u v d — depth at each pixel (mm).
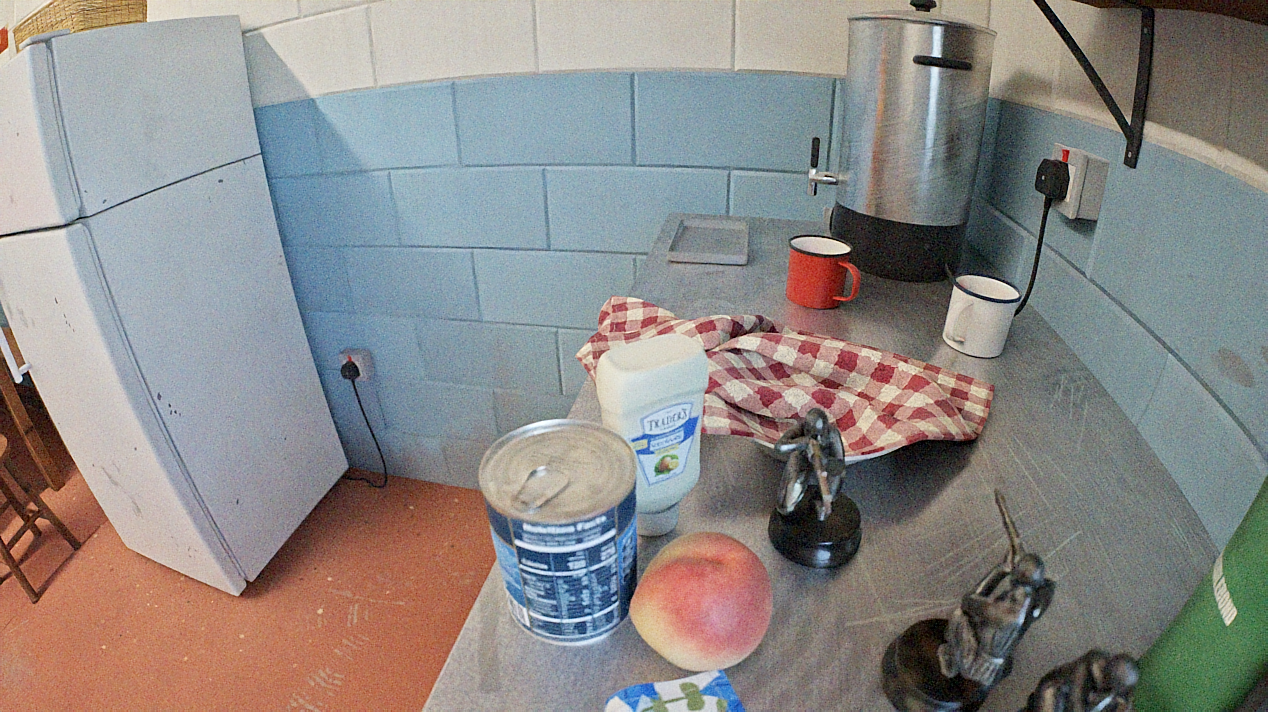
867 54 731
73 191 808
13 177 769
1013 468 453
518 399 1553
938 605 339
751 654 323
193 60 1026
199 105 1075
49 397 1111
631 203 1221
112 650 1130
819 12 947
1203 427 379
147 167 972
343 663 1213
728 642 279
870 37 716
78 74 752
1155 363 467
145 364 1031
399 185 1309
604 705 297
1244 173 311
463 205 1303
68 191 794
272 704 1090
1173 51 386
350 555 1525
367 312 1519
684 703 293
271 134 1306
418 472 1796
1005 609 233
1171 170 429
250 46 1191
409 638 1291
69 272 848
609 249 1285
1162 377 454
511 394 1550
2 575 1249
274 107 1266
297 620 1312
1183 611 215
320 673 1181
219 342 1245
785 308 757
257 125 1300
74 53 728
